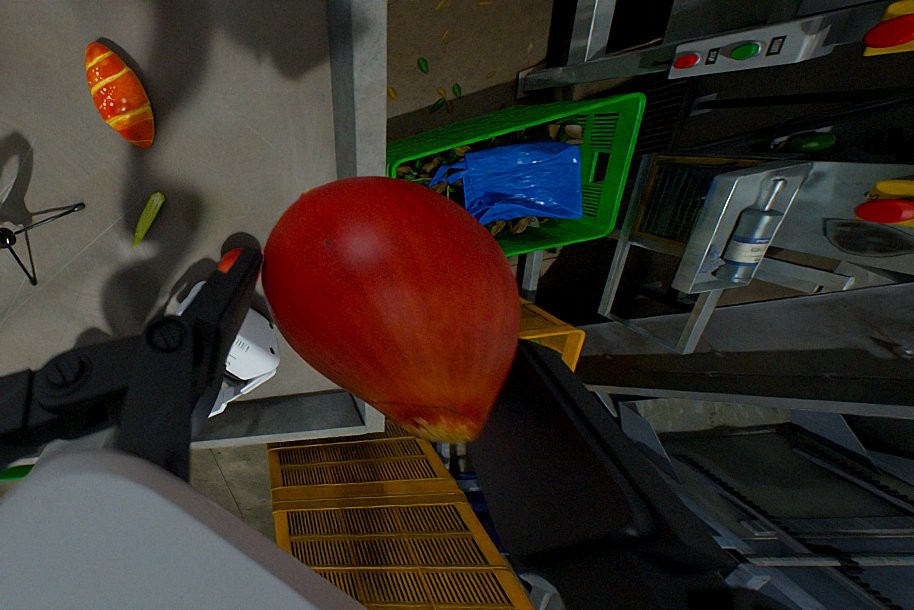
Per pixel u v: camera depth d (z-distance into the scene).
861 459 0.757
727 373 0.661
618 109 0.680
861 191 0.445
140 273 0.475
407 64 0.897
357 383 0.064
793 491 0.756
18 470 1.235
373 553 0.709
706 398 0.674
